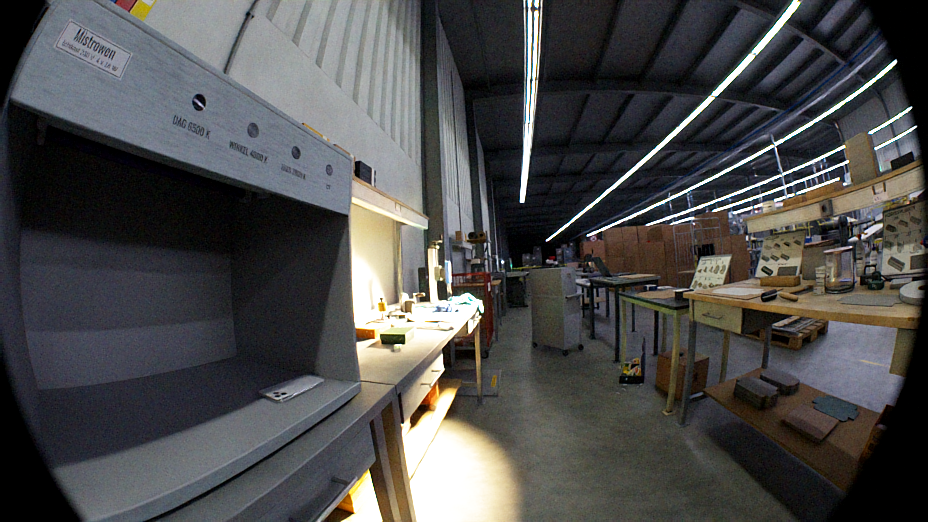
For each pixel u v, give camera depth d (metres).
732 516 0.356
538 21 2.857
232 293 0.646
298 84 1.301
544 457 1.330
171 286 0.454
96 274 0.248
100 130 0.104
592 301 3.821
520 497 1.009
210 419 0.281
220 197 0.630
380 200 1.593
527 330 4.876
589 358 2.982
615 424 1.514
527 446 1.479
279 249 0.619
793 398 0.623
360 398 0.525
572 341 3.321
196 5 0.555
